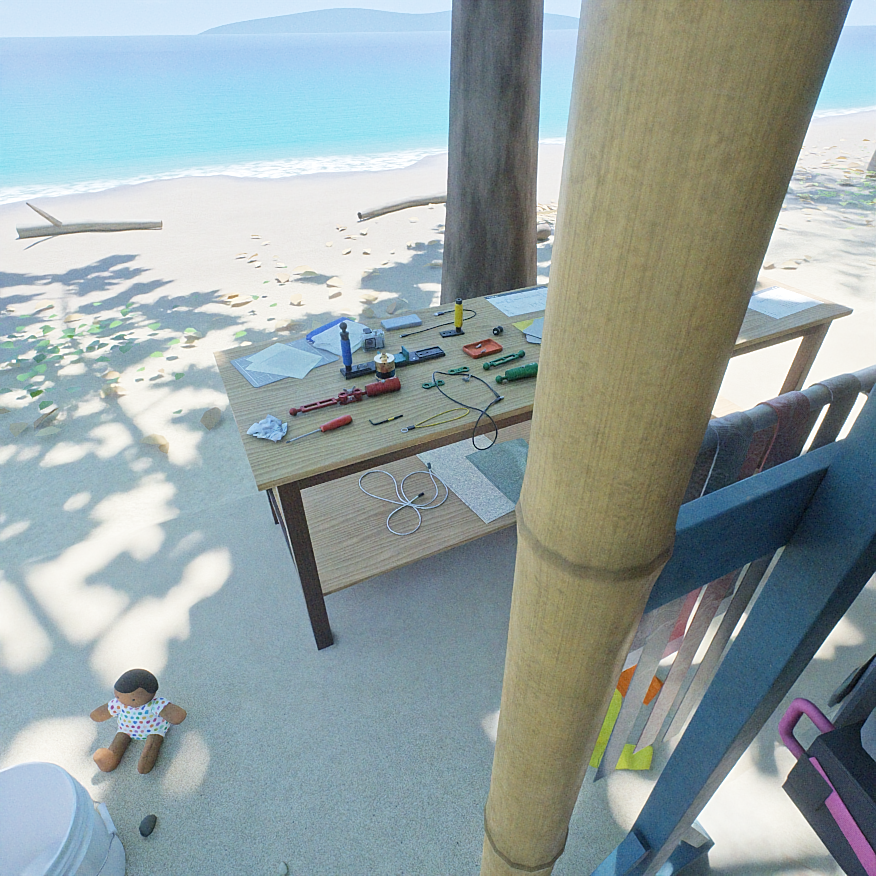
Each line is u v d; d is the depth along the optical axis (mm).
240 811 1476
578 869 1366
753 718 709
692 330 205
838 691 481
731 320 210
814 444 662
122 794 1512
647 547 278
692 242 185
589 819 1453
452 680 1767
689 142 169
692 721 805
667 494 258
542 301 2214
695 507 476
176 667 1814
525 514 305
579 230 205
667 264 191
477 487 2177
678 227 183
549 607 321
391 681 1767
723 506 477
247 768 1562
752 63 155
